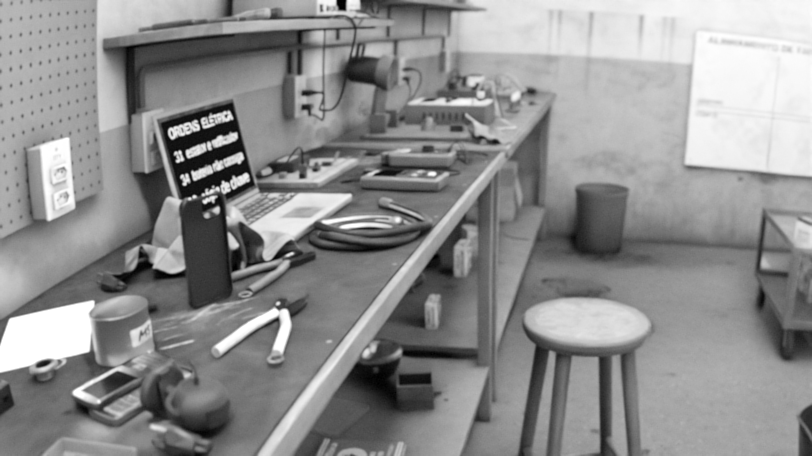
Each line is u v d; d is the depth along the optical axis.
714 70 4.232
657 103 4.329
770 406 2.772
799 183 4.540
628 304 3.634
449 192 1.646
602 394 1.975
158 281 1.034
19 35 0.780
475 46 4.157
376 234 1.230
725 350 3.216
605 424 2.024
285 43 1.850
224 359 0.811
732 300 3.804
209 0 1.387
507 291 3.089
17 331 0.827
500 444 2.390
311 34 2.024
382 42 2.748
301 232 1.256
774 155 4.445
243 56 1.586
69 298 0.949
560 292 3.719
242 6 1.443
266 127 1.819
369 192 1.617
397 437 1.990
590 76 4.254
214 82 1.491
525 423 1.936
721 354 3.174
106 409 0.658
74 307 0.918
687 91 4.302
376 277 1.100
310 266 1.130
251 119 1.721
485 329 2.379
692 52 4.207
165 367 0.668
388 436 1.990
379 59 2.314
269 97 1.808
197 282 0.937
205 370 0.781
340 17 1.604
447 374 2.359
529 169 4.473
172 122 1.176
